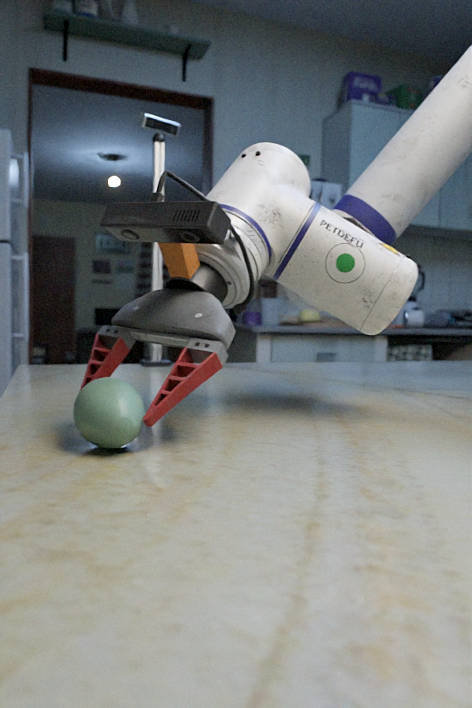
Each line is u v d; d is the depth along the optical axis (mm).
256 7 2728
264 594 214
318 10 2739
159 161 1113
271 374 1032
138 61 2620
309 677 164
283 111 2906
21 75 2444
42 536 264
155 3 2623
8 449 428
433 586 223
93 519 288
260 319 2416
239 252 508
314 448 457
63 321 7911
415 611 203
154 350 1140
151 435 491
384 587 221
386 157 699
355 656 175
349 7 2702
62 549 250
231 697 155
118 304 8160
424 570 237
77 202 7783
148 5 2612
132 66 2612
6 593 209
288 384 886
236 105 2812
